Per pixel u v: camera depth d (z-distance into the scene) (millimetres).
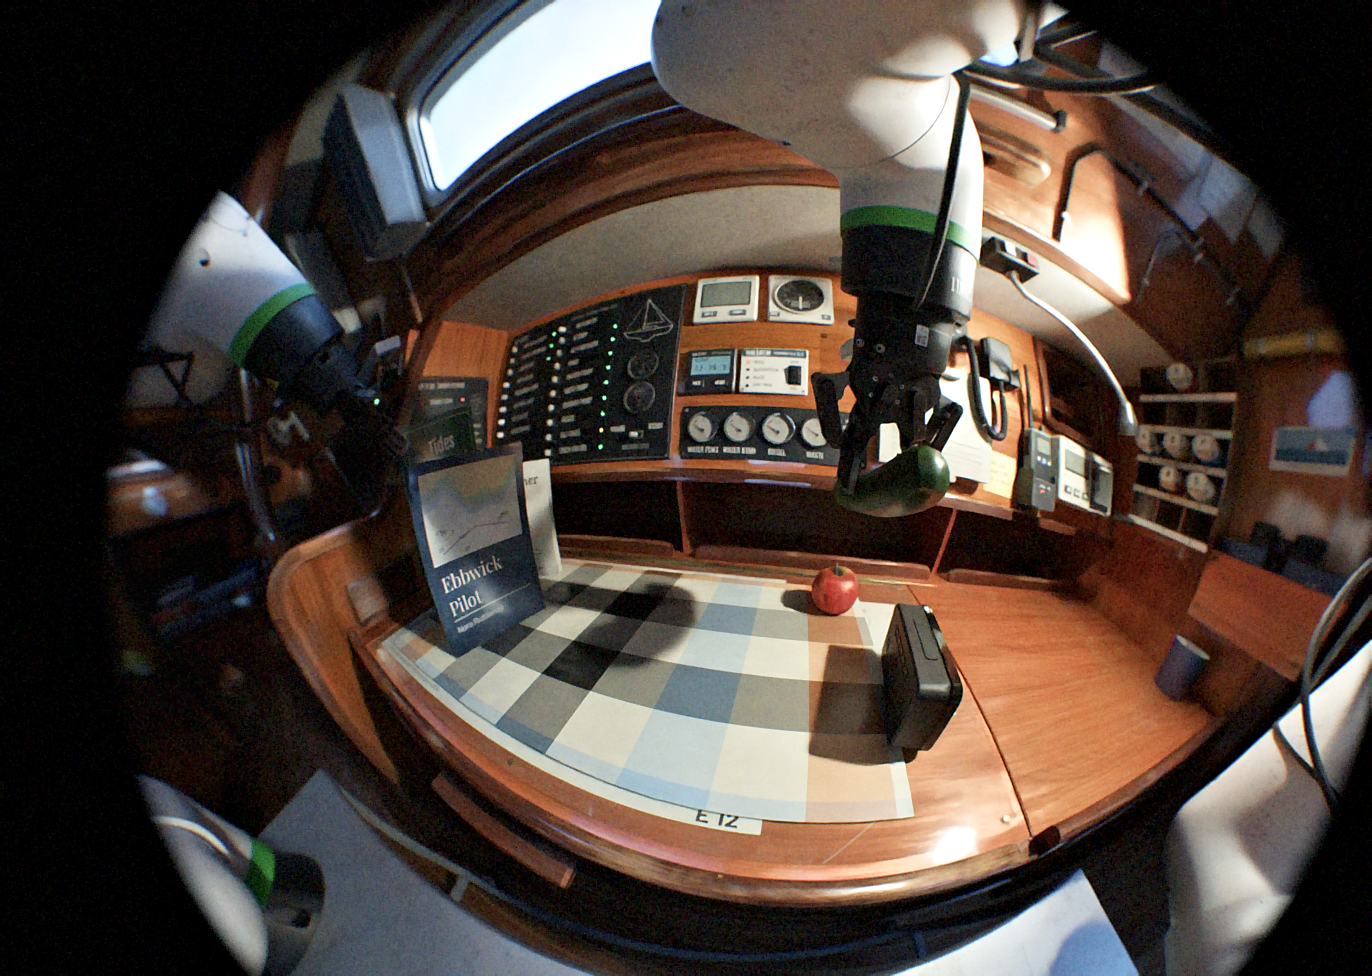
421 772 276
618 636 353
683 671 306
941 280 95
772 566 585
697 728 237
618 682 280
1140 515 211
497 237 143
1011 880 246
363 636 216
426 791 267
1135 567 262
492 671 256
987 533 695
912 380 181
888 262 102
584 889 424
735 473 463
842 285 143
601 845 111
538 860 105
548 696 245
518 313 376
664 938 328
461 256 143
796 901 87
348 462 716
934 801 153
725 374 424
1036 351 291
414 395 267
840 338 386
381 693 240
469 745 163
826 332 387
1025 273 132
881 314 139
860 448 224
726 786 185
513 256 187
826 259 311
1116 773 80
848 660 327
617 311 414
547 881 404
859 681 294
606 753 200
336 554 169
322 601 138
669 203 175
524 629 340
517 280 256
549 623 361
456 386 368
